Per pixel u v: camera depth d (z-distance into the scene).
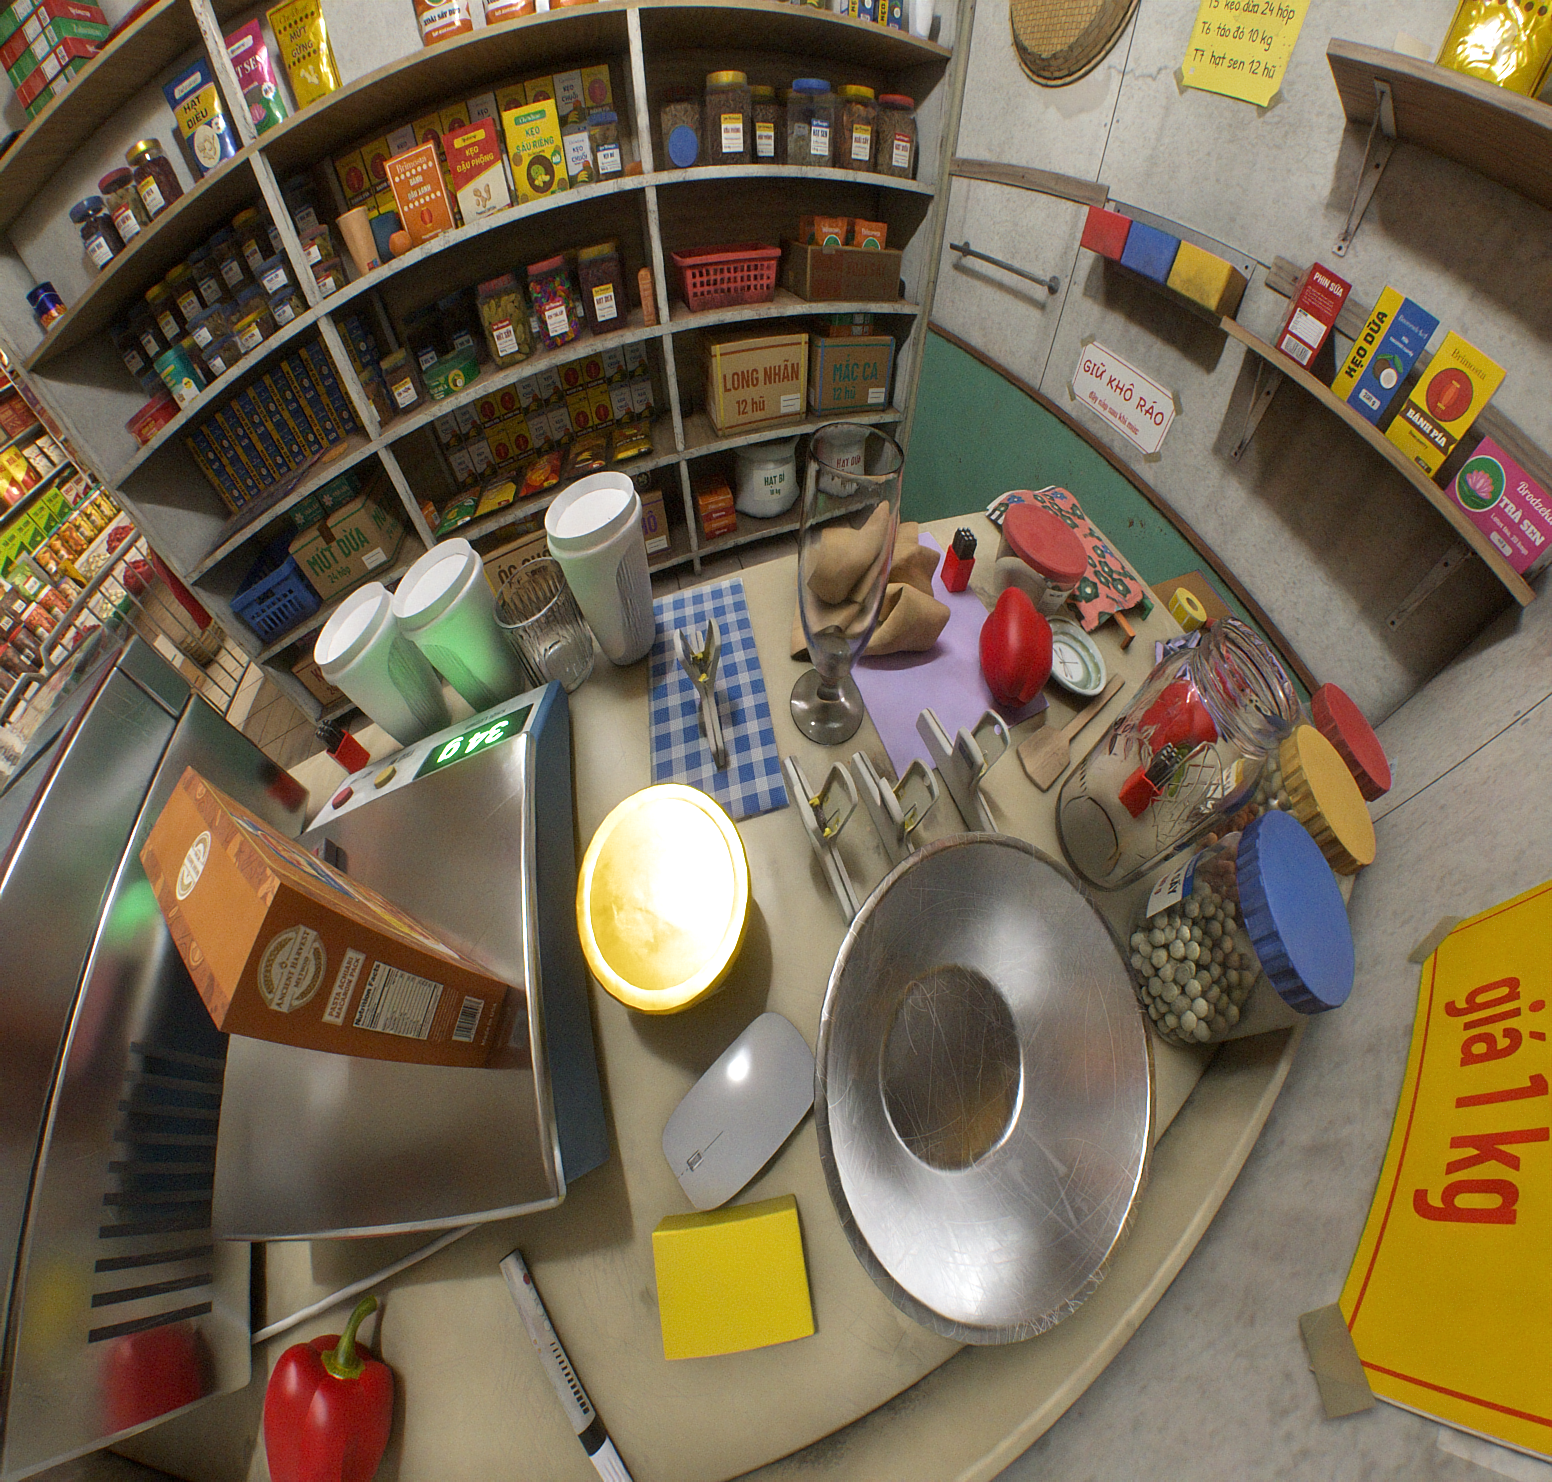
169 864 0.061
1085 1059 0.195
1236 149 0.300
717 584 0.452
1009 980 0.249
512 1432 0.115
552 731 0.300
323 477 0.777
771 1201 0.196
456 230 0.634
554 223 0.933
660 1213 0.194
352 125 0.434
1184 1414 0.063
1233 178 0.327
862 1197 0.156
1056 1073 0.207
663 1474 0.117
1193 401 0.557
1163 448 0.654
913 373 1.419
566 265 1.033
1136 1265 0.129
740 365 1.230
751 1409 0.140
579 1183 0.197
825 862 0.282
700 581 1.684
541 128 0.627
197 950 0.052
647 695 0.381
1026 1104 0.214
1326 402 0.269
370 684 0.259
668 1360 0.151
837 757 0.351
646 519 1.475
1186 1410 0.063
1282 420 0.405
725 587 0.449
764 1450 0.128
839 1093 0.180
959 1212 0.174
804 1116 0.225
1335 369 0.295
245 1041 0.126
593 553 0.287
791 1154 0.214
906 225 1.157
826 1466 0.116
